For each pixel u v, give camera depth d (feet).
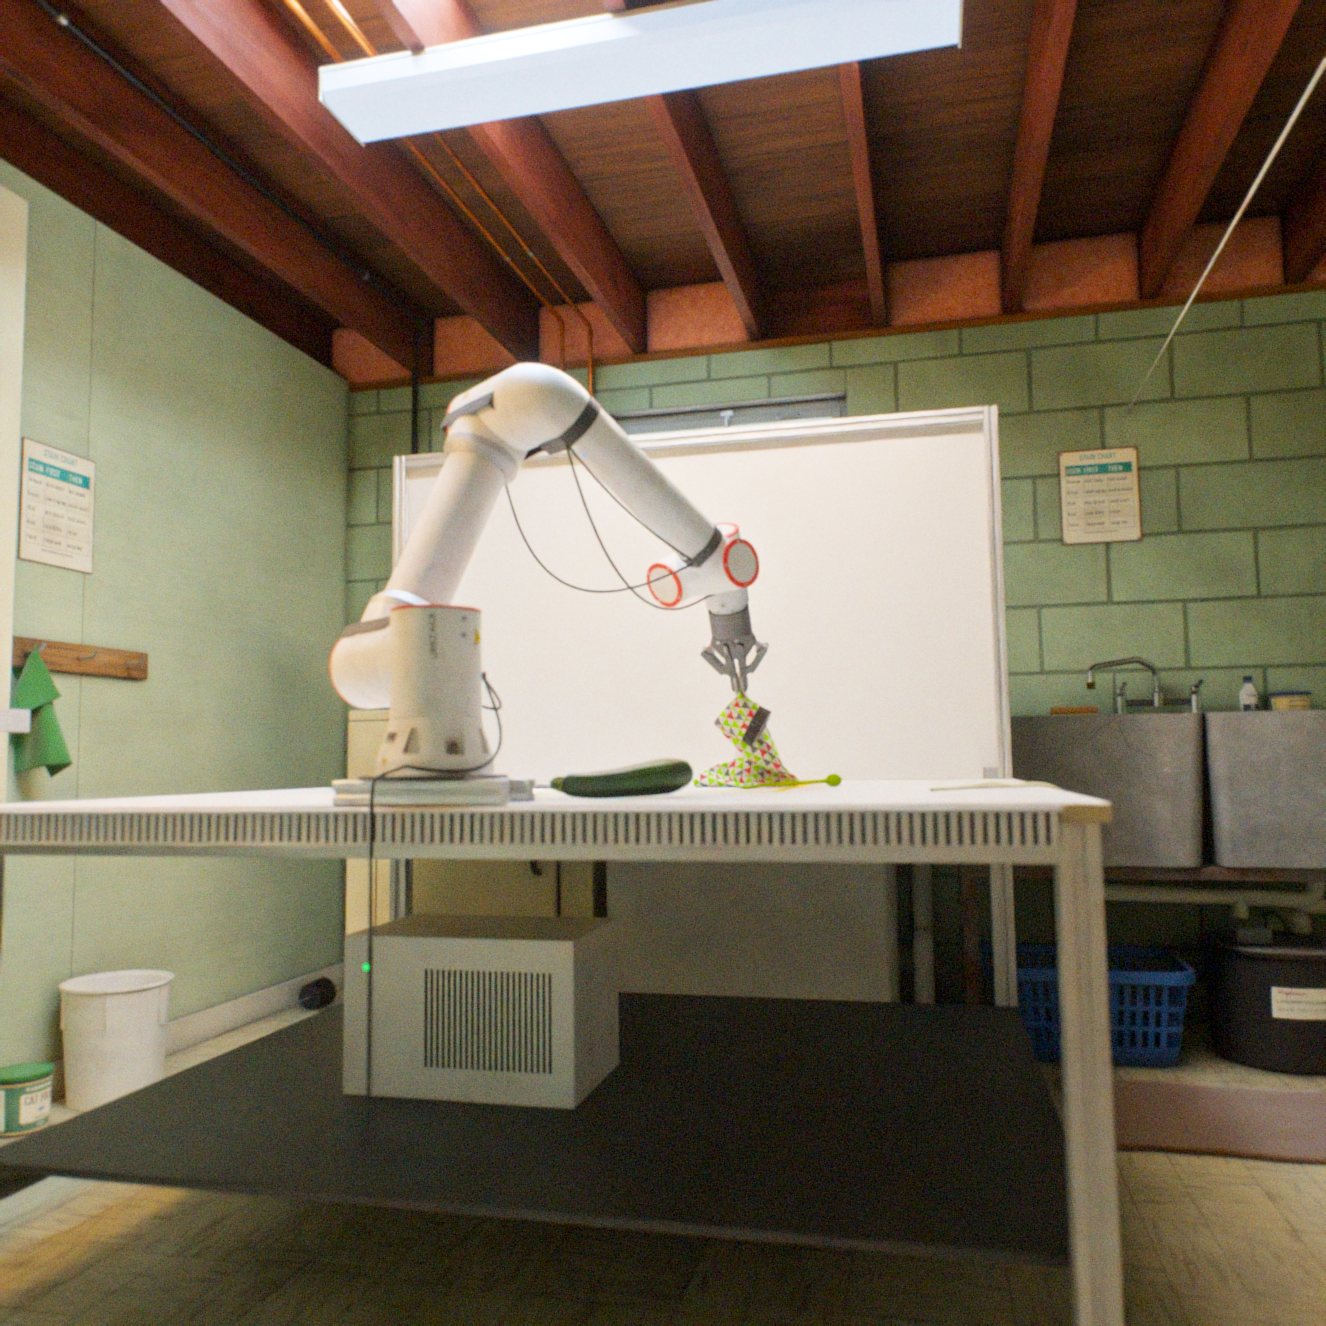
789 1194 4.324
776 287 12.179
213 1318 4.912
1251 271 10.640
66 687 8.481
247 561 10.797
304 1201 6.216
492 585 8.869
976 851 3.791
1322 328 10.312
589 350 11.909
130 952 9.057
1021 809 3.640
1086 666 10.584
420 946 5.682
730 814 3.871
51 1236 5.797
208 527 10.227
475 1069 5.558
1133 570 10.549
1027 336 10.972
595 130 9.101
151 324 9.560
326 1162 4.741
